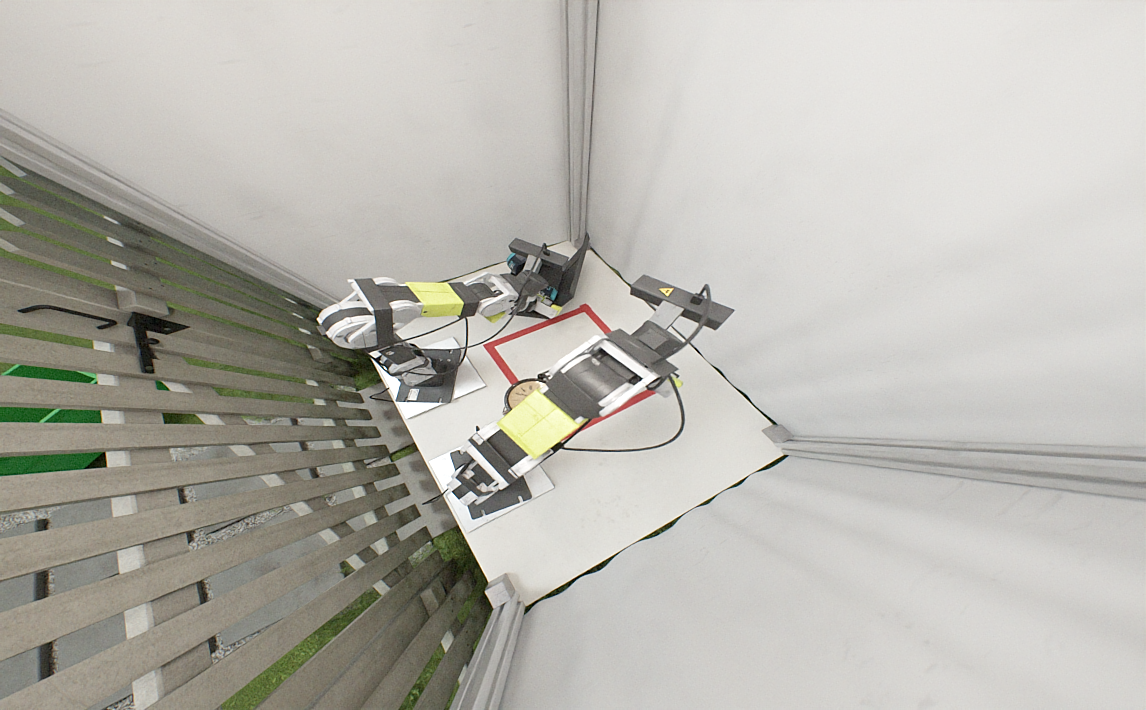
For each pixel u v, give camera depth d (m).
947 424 0.391
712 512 0.584
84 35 0.293
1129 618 0.194
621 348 0.335
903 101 0.252
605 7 0.417
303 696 0.557
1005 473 0.327
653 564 0.501
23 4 0.268
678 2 0.342
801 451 0.624
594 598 0.495
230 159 0.424
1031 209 0.232
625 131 0.526
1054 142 0.209
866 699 0.216
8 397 0.491
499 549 0.595
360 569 0.825
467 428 0.697
